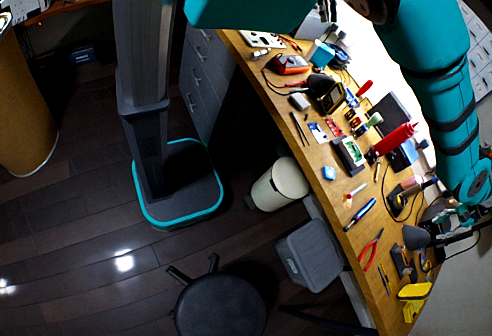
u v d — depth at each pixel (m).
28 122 0.722
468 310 0.416
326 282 1.015
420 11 0.089
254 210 1.351
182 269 1.047
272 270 1.203
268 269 1.199
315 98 0.680
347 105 0.685
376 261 0.470
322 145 0.585
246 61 0.648
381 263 0.468
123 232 1.023
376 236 0.504
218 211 1.272
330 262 1.084
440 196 0.598
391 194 0.592
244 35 0.708
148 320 0.844
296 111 0.612
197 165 1.079
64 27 1.154
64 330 0.601
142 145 0.487
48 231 0.830
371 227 0.515
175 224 0.936
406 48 0.127
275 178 1.073
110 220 1.023
